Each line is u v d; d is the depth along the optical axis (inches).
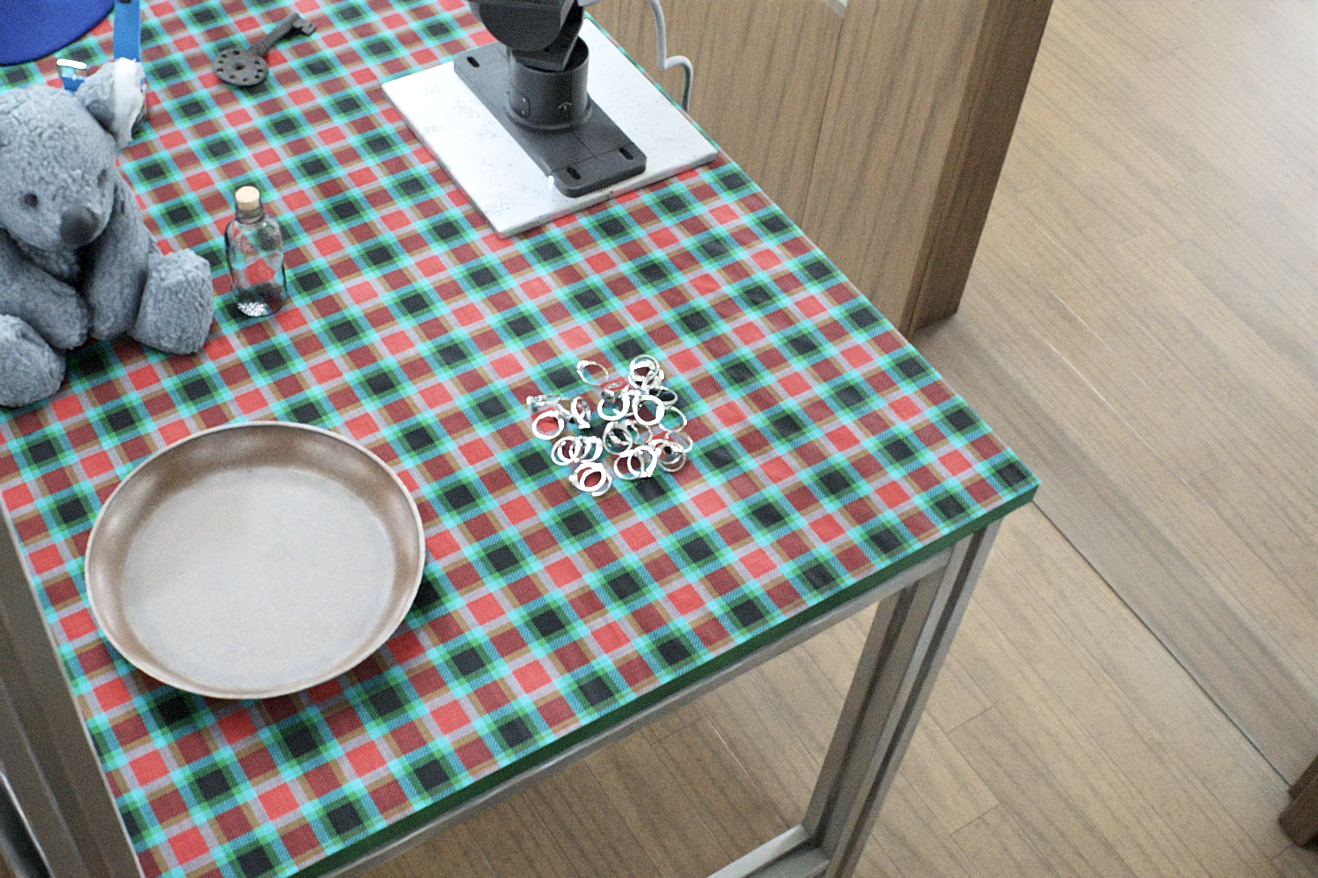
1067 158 100.99
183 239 46.88
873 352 46.36
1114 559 80.75
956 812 71.06
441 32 54.16
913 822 70.58
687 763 71.55
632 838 68.98
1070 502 82.88
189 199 47.97
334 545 40.20
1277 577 81.04
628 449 42.93
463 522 41.28
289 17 53.35
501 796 39.04
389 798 36.17
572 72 48.62
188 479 40.88
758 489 42.80
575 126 50.12
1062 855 70.07
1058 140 102.07
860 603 43.44
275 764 36.44
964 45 71.27
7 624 23.87
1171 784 72.79
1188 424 87.30
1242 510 83.71
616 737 40.45
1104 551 81.03
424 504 41.53
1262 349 91.62
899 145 78.24
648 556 41.11
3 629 24.39
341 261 46.83
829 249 87.08
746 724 73.08
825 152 83.93
